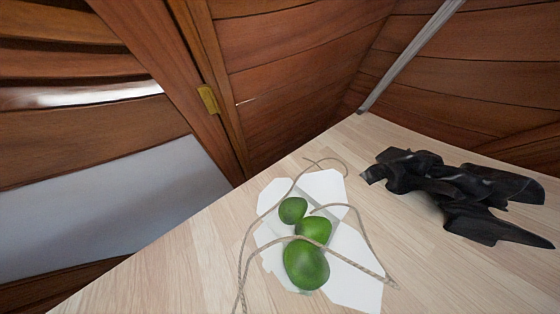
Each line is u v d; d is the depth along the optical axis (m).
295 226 0.353
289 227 0.351
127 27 0.225
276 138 0.701
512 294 0.316
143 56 0.246
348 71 0.678
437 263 0.327
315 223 0.303
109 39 0.226
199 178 0.565
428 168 0.402
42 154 0.278
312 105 0.692
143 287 0.300
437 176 0.407
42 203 0.342
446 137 0.617
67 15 0.213
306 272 0.224
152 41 0.242
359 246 0.282
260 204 0.335
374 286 0.243
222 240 0.335
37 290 0.504
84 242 0.473
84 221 0.420
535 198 0.364
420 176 0.394
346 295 0.245
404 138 0.543
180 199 0.589
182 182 0.521
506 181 0.352
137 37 0.233
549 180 0.449
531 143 0.522
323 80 0.599
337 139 0.543
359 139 0.542
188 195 0.603
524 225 0.382
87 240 0.474
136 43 0.236
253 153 0.665
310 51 0.445
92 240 0.484
